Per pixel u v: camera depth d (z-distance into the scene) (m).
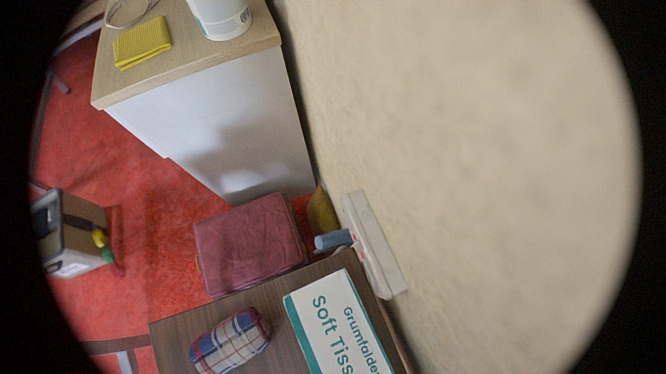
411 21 0.123
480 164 0.114
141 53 0.434
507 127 0.092
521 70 0.077
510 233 0.109
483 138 0.106
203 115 0.567
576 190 0.072
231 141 0.685
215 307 0.484
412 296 0.317
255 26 0.468
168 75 0.439
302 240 0.965
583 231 0.073
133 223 1.194
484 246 0.132
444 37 0.106
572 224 0.077
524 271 0.107
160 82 0.444
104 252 1.047
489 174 0.110
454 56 0.104
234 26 0.438
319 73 0.370
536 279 0.101
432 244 0.200
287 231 0.867
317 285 0.432
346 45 0.223
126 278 1.092
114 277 1.093
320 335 0.403
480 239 0.134
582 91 0.061
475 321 0.170
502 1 0.073
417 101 0.147
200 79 0.484
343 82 0.272
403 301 0.379
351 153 0.358
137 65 0.442
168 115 0.527
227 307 0.485
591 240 0.071
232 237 0.859
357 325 0.408
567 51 0.060
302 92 0.637
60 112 1.492
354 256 0.518
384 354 0.390
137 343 0.857
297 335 0.403
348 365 0.385
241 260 0.830
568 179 0.074
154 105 0.490
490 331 0.153
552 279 0.092
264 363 0.446
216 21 0.416
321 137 0.600
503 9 0.074
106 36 0.485
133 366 0.778
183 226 1.186
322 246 0.444
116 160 1.332
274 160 0.853
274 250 0.841
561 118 0.070
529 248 0.100
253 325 0.411
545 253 0.092
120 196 1.249
